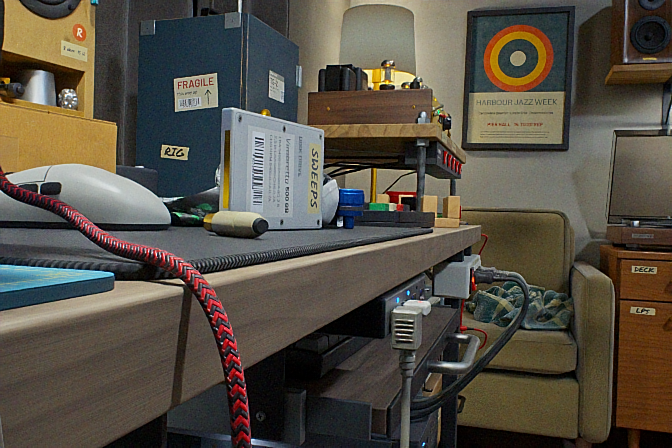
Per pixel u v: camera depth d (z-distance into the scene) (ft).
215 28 3.027
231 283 0.490
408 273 1.255
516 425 5.821
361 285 0.889
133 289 0.405
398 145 4.147
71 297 0.359
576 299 6.055
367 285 0.924
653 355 6.092
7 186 0.583
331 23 7.755
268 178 1.238
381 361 1.606
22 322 0.288
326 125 3.832
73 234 0.888
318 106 4.036
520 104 7.872
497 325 6.023
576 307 6.027
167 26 3.121
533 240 6.972
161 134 3.134
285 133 1.284
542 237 6.943
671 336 6.045
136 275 0.450
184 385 0.426
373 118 3.929
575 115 7.704
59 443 0.311
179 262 0.430
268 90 3.189
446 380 3.377
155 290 0.403
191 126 3.074
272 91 3.228
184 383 0.426
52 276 0.382
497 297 6.185
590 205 7.657
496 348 2.806
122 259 0.499
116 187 1.063
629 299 6.216
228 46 3.003
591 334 5.574
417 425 2.896
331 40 7.776
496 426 5.878
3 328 0.277
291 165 1.307
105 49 3.322
